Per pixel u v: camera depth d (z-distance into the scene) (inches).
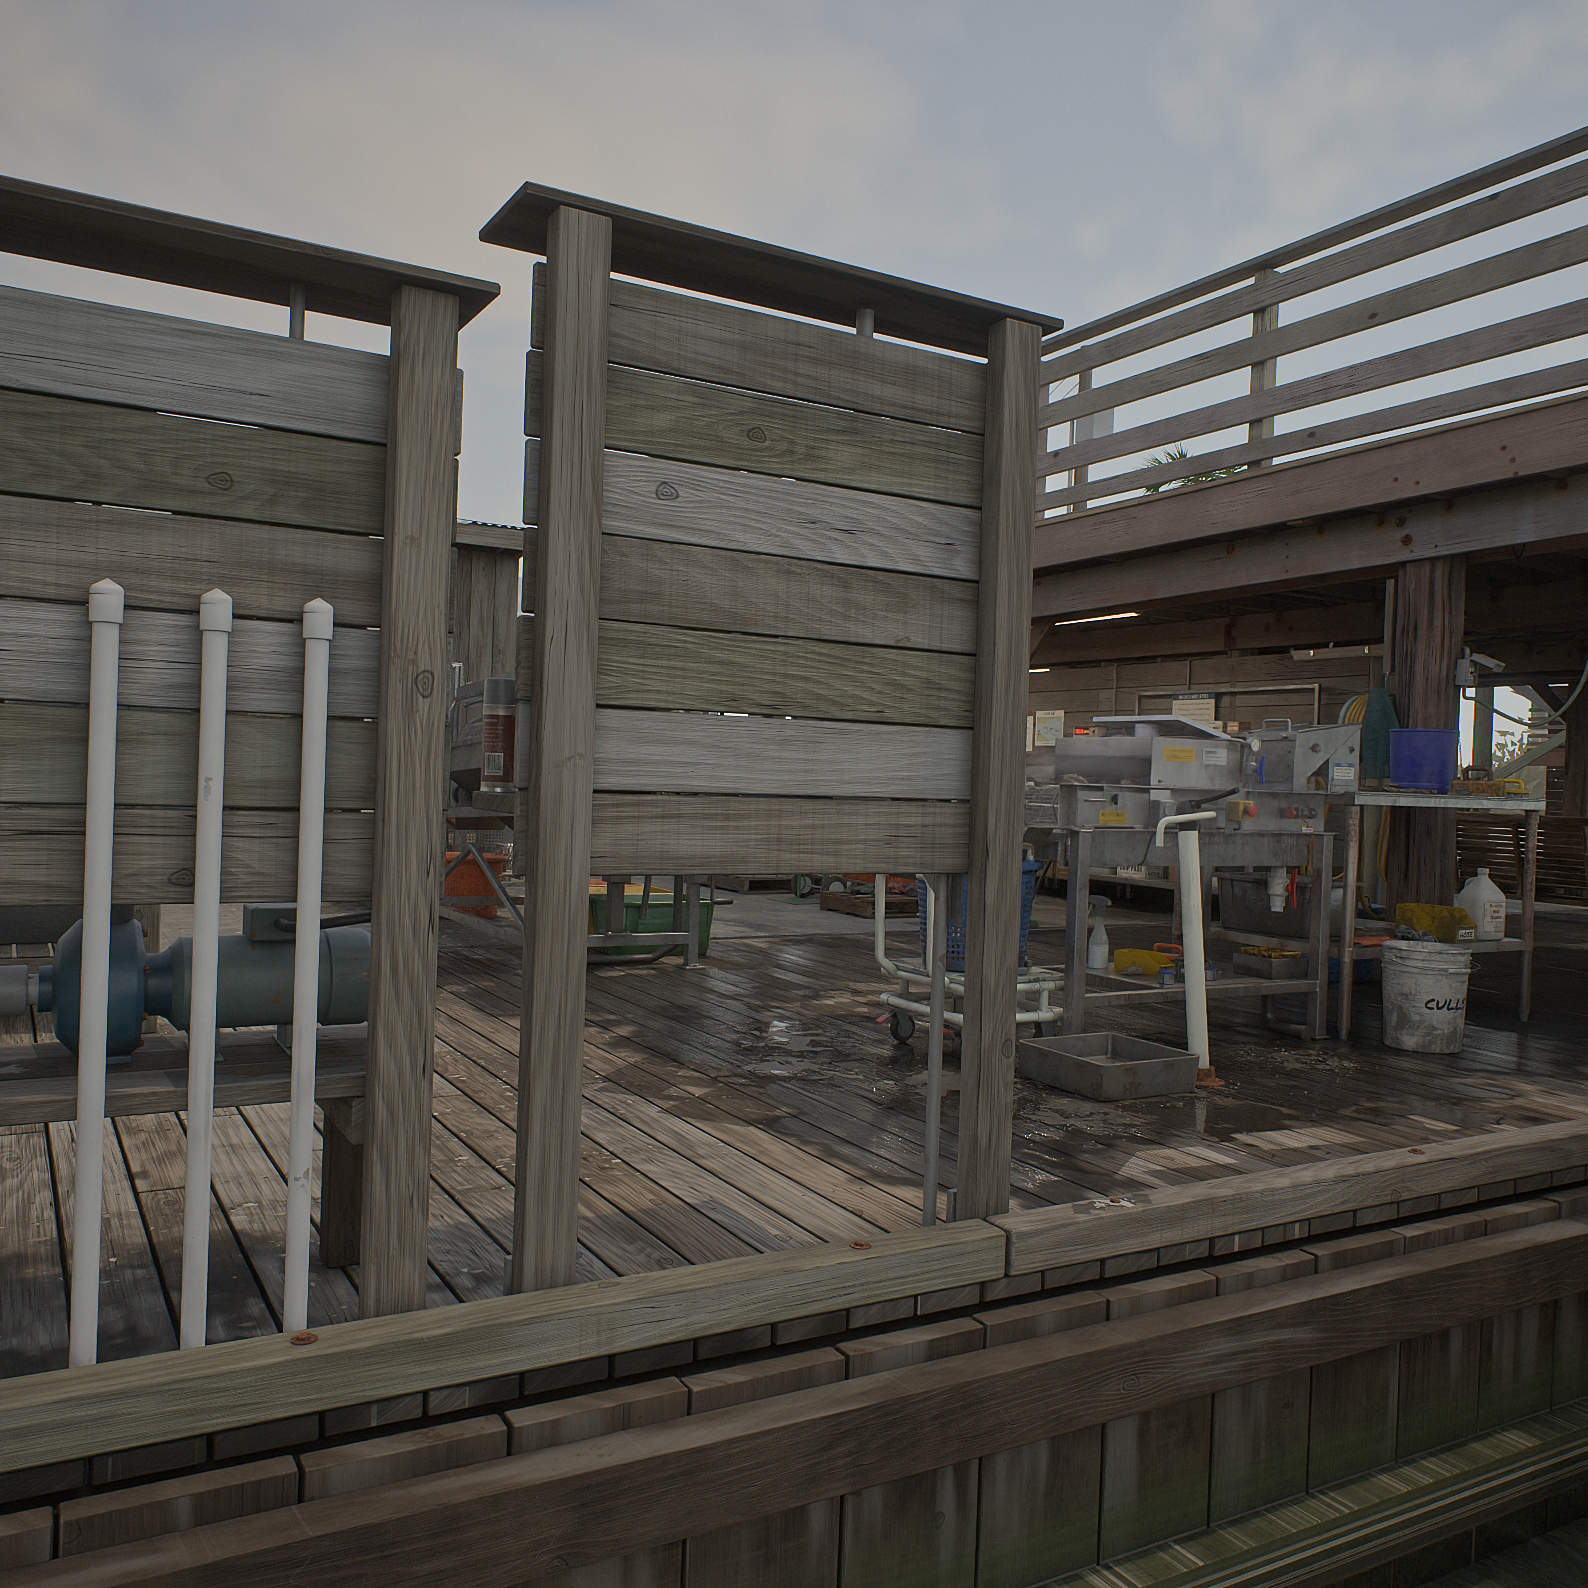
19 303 72.75
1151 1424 103.73
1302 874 249.11
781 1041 183.85
